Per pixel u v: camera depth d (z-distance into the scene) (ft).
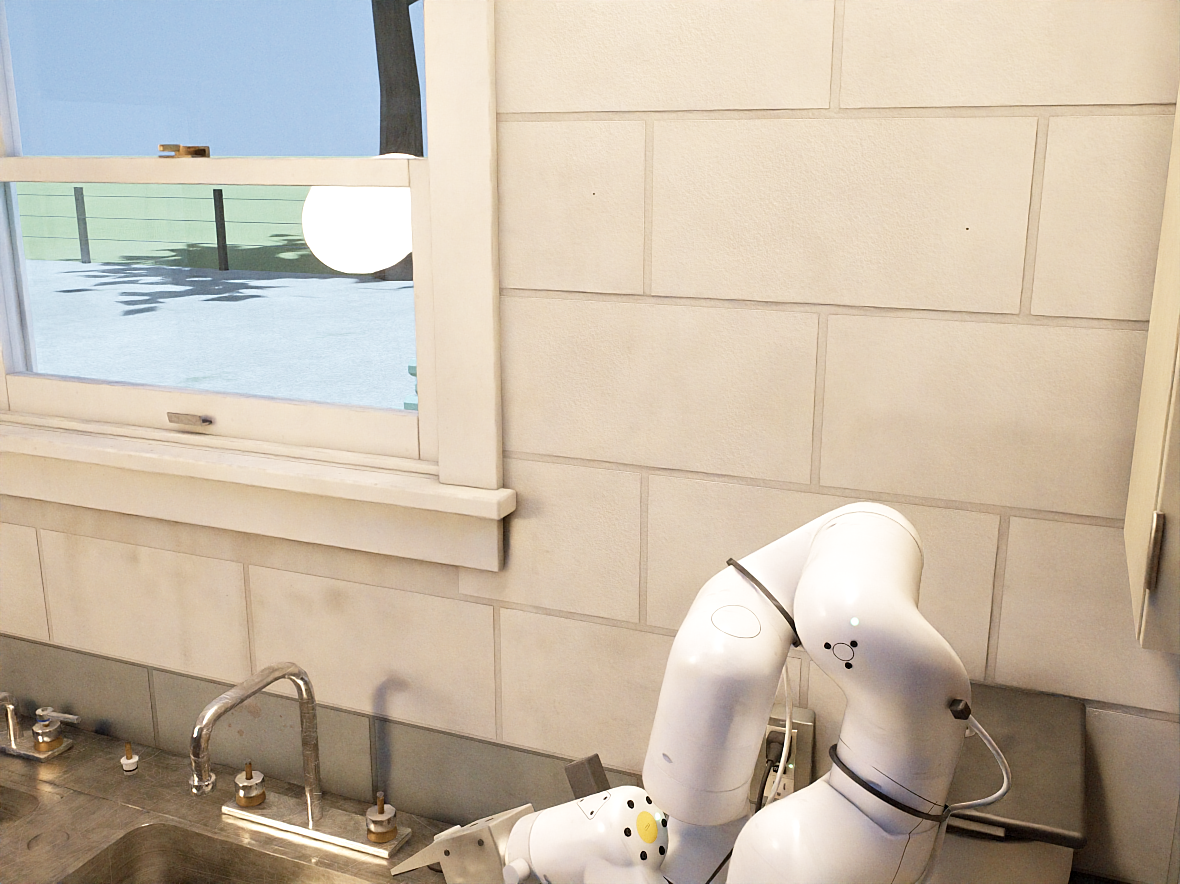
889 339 3.926
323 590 5.176
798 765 4.275
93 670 5.905
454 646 4.958
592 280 4.310
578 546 4.599
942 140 3.714
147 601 5.635
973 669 4.077
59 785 5.472
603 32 4.074
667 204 4.126
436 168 4.400
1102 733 3.949
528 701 4.871
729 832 3.186
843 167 3.855
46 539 5.818
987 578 3.983
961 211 3.740
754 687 2.667
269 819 5.129
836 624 2.416
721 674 2.650
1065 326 3.701
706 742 2.723
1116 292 3.615
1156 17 3.402
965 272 3.779
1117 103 3.494
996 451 3.872
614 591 4.582
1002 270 3.733
